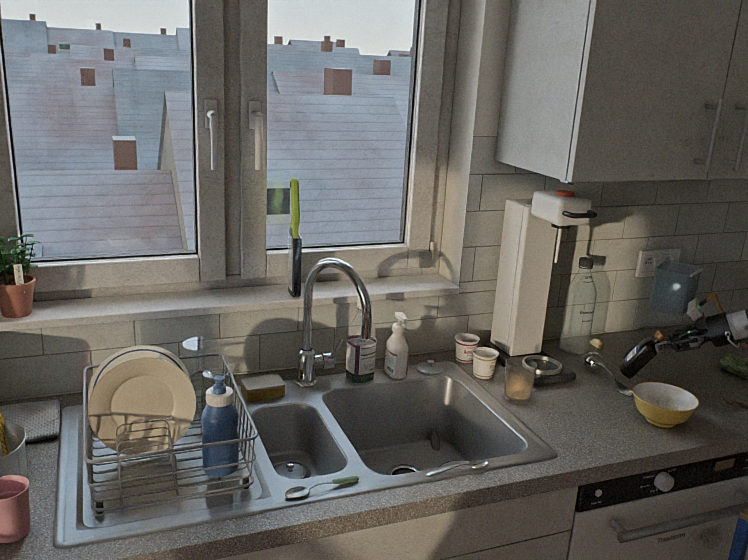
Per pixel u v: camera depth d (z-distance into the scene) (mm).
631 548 1644
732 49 1626
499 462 1453
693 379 1893
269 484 1341
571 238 2037
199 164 1701
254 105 1696
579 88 1529
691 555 1734
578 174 1577
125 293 1751
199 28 1609
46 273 1651
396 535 1377
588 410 1695
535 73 1673
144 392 1370
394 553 1389
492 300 2004
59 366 1625
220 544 1192
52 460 1386
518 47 1731
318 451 1607
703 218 2196
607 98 1543
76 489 1297
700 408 1733
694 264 2244
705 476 1655
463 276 1945
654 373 1918
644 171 1640
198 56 1626
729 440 1591
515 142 1770
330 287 1882
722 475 1676
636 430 1613
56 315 1599
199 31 1611
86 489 1309
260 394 1653
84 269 1679
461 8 1840
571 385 1822
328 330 1846
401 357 1778
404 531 1381
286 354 1824
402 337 1789
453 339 1997
